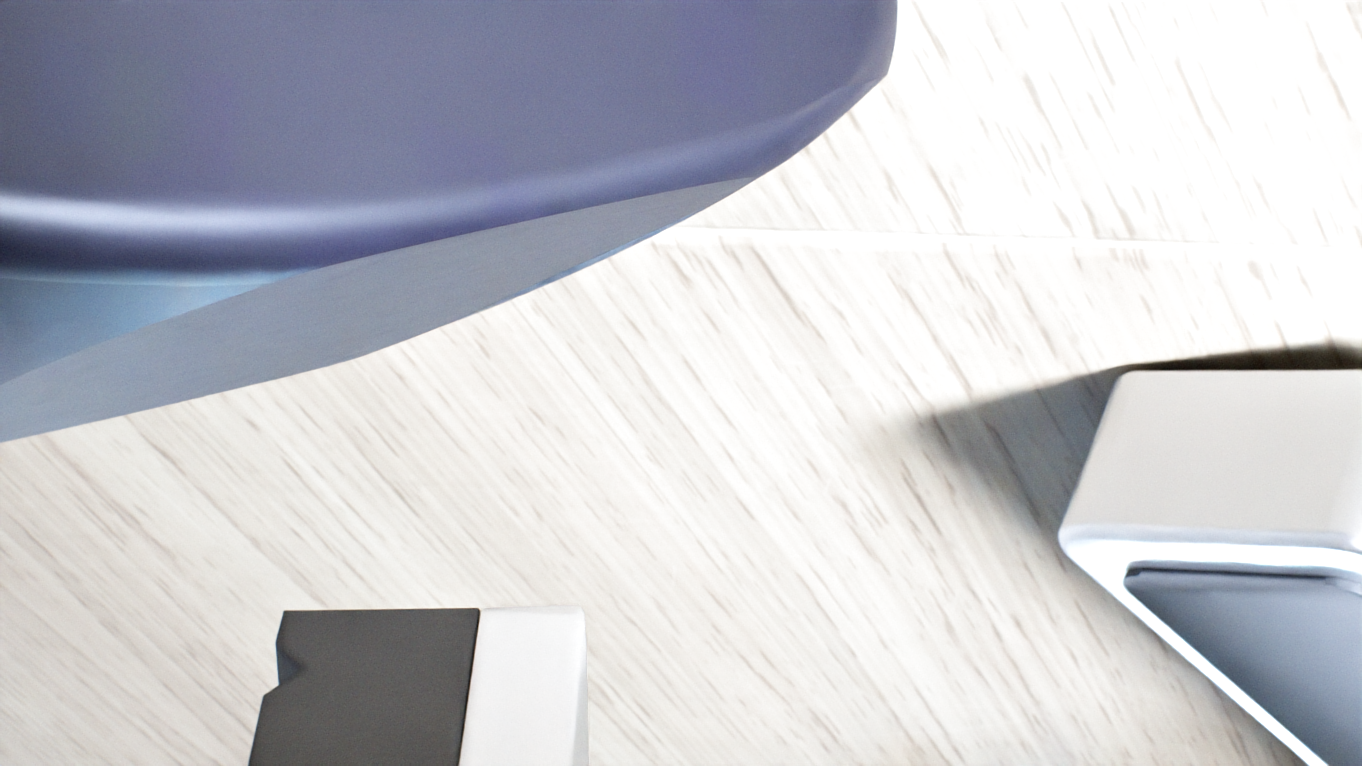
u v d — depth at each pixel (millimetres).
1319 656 457
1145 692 570
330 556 625
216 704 729
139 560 659
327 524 611
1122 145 415
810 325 484
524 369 526
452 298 274
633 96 241
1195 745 586
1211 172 415
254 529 624
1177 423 453
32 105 210
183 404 580
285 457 588
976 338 473
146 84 216
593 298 497
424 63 230
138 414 590
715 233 470
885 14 259
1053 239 445
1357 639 445
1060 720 593
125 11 216
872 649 588
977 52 406
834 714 622
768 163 250
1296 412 438
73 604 697
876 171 439
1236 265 433
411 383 543
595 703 655
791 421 515
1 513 659
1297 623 448
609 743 674
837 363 492
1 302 217
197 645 696
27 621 717
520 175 233
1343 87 389
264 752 139
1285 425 438
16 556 680
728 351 499
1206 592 451
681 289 486
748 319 488
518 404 538
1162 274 441
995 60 407
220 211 217
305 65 224
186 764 778
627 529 572
